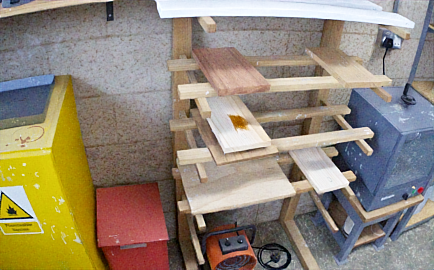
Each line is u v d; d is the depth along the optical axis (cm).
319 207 146.5
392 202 138.6
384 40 132.4
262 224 185.8
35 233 84.7
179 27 103.8
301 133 154.0
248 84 85.6
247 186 117.7
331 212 178.0
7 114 83.0
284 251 169.9
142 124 127.6
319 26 125.0
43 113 79.8
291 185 119.6
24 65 98.6
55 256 92.8
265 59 106.1
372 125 128.3
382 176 124.2
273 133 150.0
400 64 149.5
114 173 136.9
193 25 111.0
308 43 128.2
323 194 177.9
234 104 113.6
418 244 173.3
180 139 129.3
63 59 102.8
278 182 120.5
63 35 98.2
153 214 124.4
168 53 114.3
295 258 166.6
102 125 122.3
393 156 117.1
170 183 149.3
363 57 140.2
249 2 80.4
